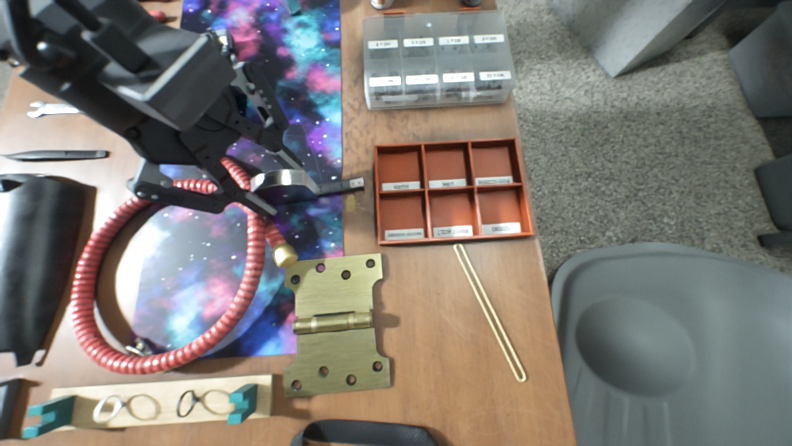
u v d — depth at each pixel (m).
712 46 1.242
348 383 0.276
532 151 1.123
